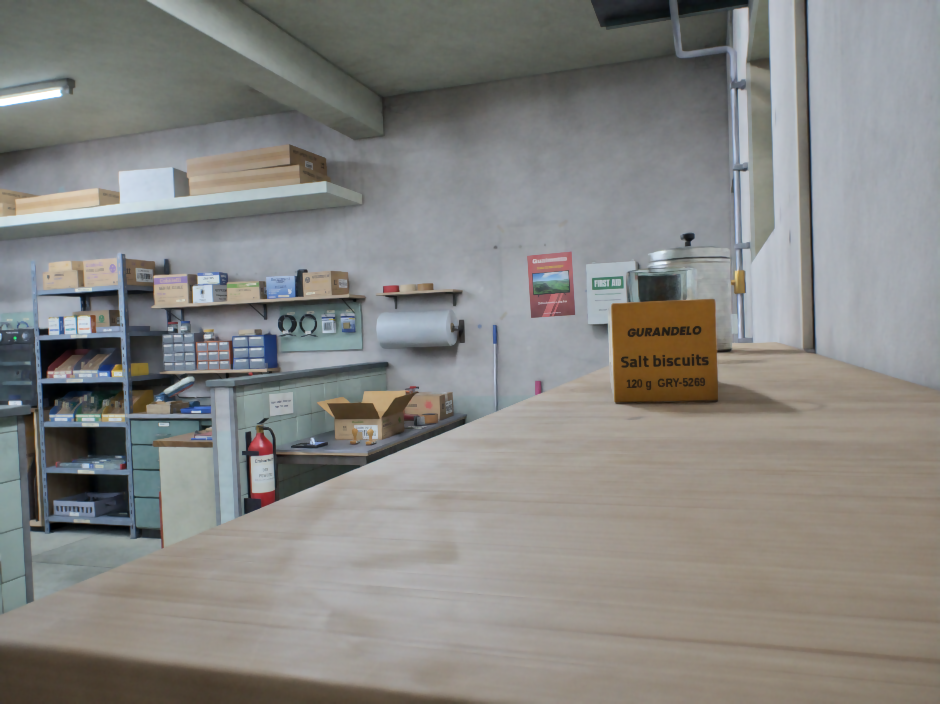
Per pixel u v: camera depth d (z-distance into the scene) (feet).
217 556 0.459
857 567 0.394
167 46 13.102
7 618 0.367
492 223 15.688
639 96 14.664
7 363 18.291
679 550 0.436
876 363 1.844
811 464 0.678
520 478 0.665
